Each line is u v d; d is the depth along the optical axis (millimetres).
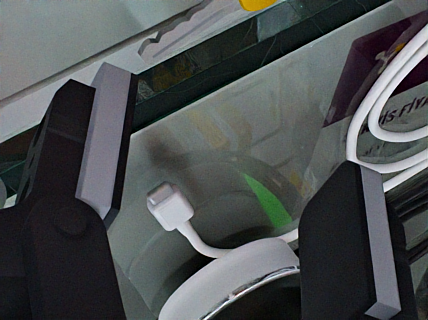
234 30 255
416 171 400
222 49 252
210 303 347
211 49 252
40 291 126
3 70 220
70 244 134
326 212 185
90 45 230
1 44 212
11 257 133
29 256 132
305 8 258
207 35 253
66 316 125
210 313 346
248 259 353
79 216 136
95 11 221
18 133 241
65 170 150
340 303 166
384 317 161
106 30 229
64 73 233
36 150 157
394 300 160
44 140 152
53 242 132
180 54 252
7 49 215
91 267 133
